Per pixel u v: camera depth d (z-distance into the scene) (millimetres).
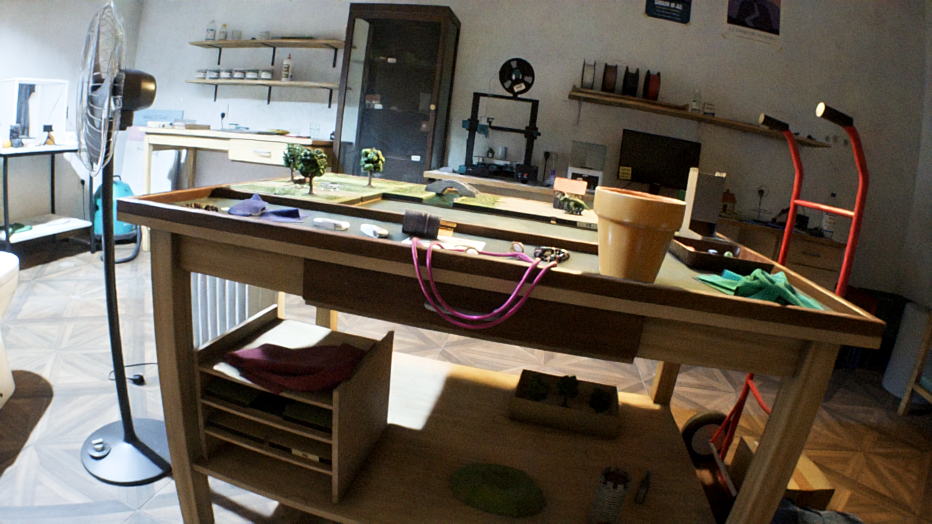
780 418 688
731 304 608
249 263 800
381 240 683
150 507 984
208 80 3096
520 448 1180
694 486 1055
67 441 1103
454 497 969
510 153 3063
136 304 2168
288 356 980
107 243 1024
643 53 2801
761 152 2778
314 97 3210
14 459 939
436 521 889
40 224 2500
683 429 1509
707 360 697
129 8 3177
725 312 611
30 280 2146
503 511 927
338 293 758
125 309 2083
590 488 1039
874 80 2518
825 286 2300
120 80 919
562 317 704
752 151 2788
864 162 903
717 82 2750
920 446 1540
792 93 2665
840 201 2725
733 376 2275
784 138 2642
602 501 889
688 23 2710
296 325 1175
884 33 2431
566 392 1361
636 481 1073
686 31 2724
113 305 1062
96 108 870
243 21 3192
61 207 2948
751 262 875
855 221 936
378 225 912
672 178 2772
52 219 2639
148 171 2932
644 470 1119
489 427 1263
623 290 630
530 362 2237
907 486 1273
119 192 3013
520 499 935
